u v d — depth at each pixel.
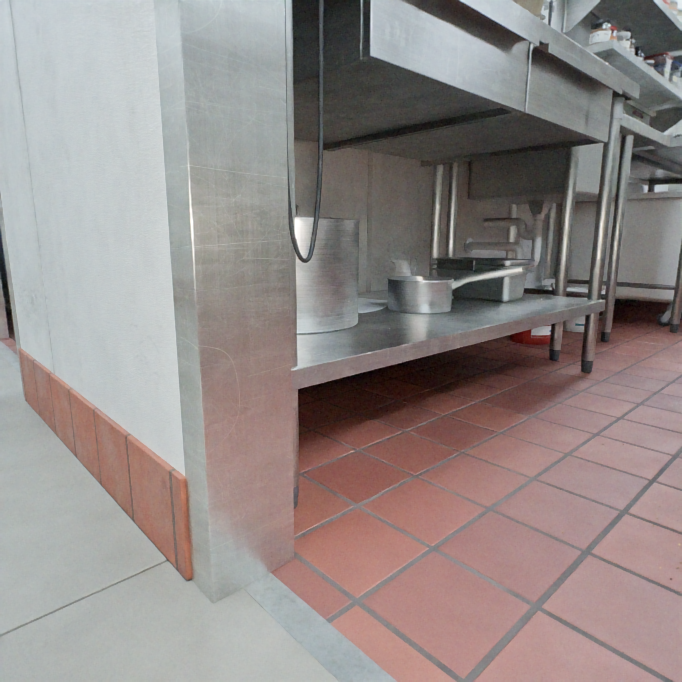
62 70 0.762
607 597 0.623
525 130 1.322
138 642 0.551
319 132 0.680
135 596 0.621
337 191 1.739
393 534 0.754
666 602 0.614
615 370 1.706
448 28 0.863
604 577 0.660
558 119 1.190
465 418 1.244
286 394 0.638
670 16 2.887
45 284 1.036
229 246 0.550
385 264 1.969
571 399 1.395
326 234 1.007
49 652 0.537
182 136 0.503
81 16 0.671
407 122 1.236
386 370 1.695
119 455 0.788
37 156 0.942
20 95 0.967
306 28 0.845
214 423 0.571
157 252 0.592
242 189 0.550
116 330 0.741
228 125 0.527
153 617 0.587
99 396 0.854
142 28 0.540
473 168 2.024
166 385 0.627
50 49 0.792
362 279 1.892
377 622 0.581
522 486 0.904
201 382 0.551
